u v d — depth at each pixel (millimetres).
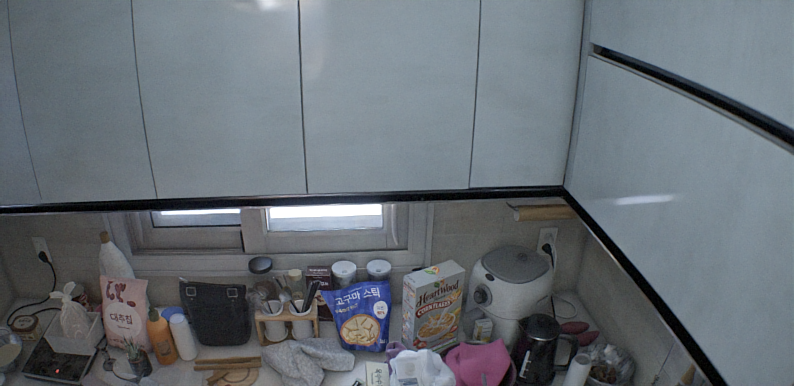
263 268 1559
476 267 1552
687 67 678
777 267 485
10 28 886
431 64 1069
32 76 957
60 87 984
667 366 1170
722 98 639
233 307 1500
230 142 1107
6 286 1572
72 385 1250
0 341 1309
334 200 1231
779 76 461
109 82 1001
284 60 1034
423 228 1654
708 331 636
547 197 1256
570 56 1082
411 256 1701
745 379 526
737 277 574
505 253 1587
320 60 1042
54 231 1522
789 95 447
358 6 995
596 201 1058
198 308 1480
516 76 1097
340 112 1102
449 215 1639
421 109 1116
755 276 532
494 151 1181
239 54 1015
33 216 1483
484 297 1481
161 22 957
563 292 1840
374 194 1250
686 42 669
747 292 548
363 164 1166
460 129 1147
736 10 526
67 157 1070
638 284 886
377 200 1233
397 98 1099
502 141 1170
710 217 647
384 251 1682
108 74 992
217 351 1518
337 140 1132
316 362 1429
